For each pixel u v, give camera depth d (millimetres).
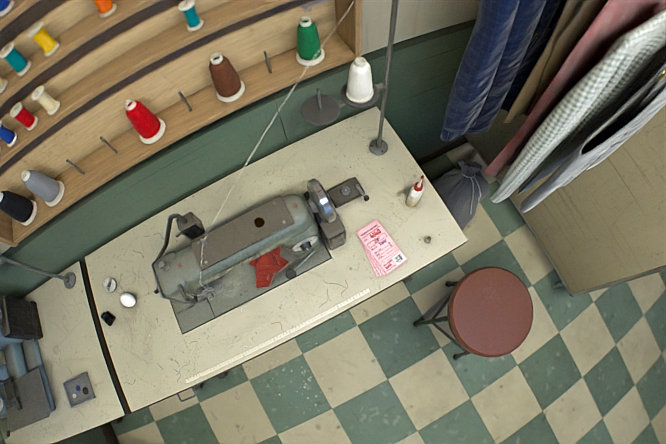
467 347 1098
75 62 477
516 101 796
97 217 891
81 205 805
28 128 474
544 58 640
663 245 906
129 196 906
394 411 1508
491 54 639
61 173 659
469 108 828
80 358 875
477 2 904
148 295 950
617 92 542
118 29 481
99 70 515
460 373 1561
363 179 1069
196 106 704
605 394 1473
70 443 1089
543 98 614
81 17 416
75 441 1127
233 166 1073
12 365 767
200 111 699
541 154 645
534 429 1442
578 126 671
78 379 847
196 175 1008
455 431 1464
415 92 1225
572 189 1264
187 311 936
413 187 961
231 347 904
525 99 787
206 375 876
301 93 938
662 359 1506
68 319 917
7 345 789
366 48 896
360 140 1116
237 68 726
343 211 1034
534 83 725
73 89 503
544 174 996
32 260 842
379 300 1690
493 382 1540
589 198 1190
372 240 997
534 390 1512
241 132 952
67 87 506
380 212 1032
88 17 418
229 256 742
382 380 1560
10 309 783
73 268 976
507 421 1467
